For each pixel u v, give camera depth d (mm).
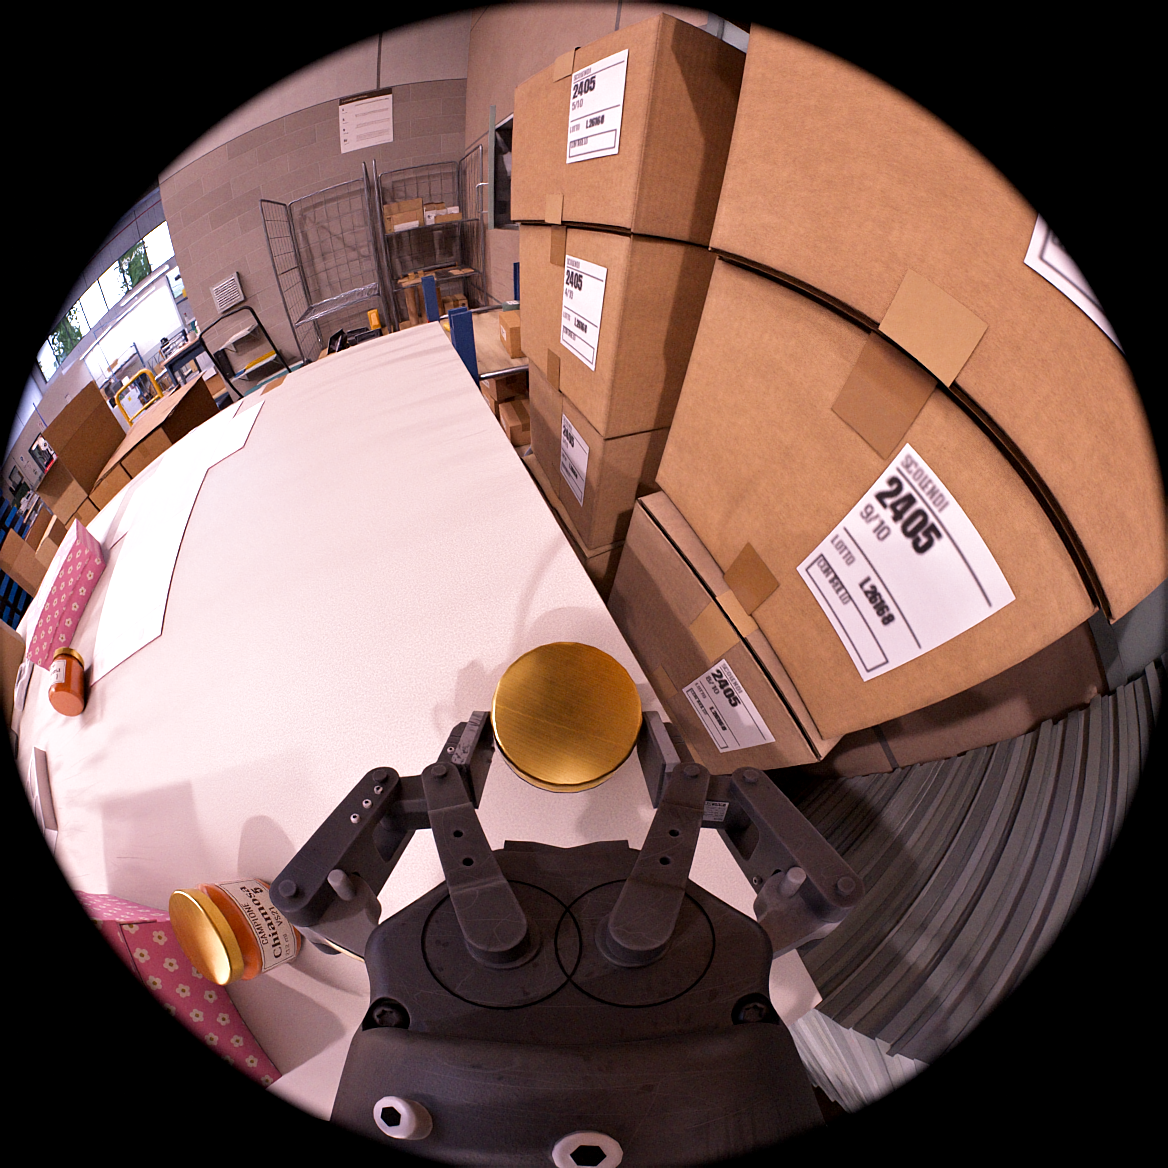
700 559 352
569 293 346
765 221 115
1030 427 51
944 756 439
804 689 269
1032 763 171
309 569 221
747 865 75
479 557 236
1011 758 227
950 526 117
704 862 147
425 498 261
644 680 201
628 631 565
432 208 1387
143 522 232
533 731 119
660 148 128
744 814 87
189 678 160
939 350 79
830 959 199
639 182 159
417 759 167
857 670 208
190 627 181
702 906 51
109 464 520
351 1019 64
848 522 186
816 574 226
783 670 294
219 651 177
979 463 89
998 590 94
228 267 959
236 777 136
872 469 156
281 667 181
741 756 374
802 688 271
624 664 205
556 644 136
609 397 384
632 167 149
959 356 71
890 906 214
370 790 79
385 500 259
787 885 53
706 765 476
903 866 267
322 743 162
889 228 59
